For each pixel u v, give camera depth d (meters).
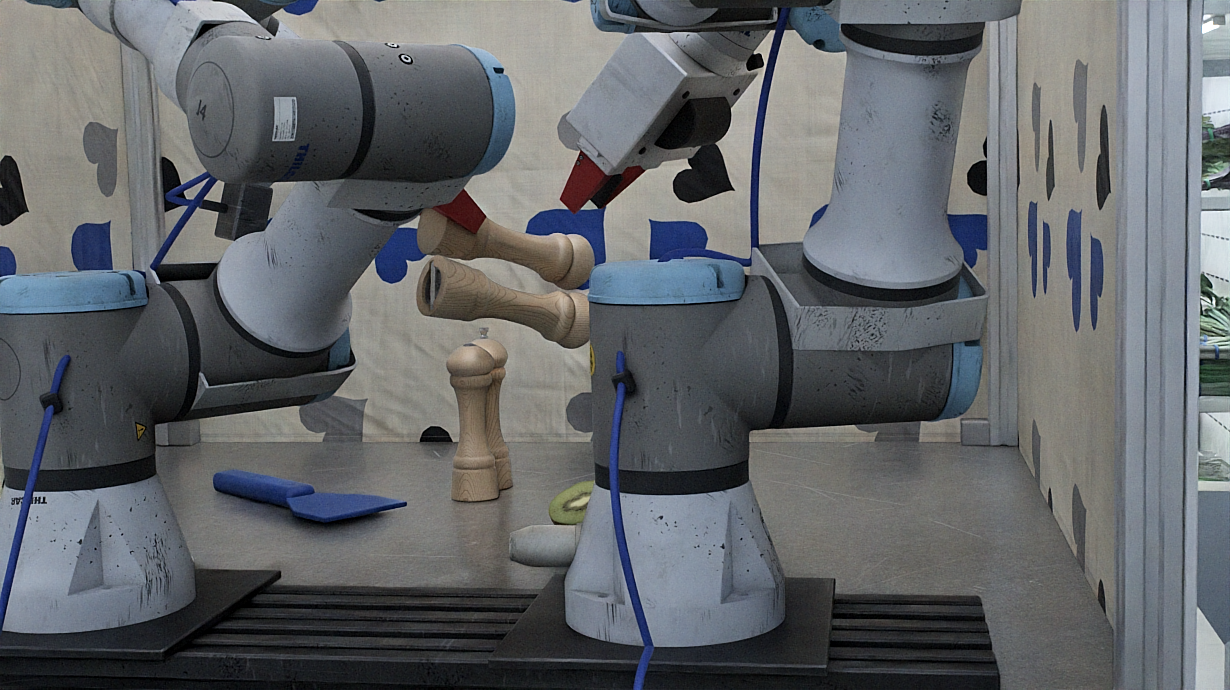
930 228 0.863
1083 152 1.151
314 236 0.930
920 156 0.838
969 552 1.247
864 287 0.863
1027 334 1.589
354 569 1.248
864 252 0.863
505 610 0.981
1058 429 1.328
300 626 0.946
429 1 1.794
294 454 1.789
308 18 1.819
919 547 1.268
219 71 0.796
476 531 1.371
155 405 0.971
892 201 0.850
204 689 0.905
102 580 0.943
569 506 1.317
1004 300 1.703
